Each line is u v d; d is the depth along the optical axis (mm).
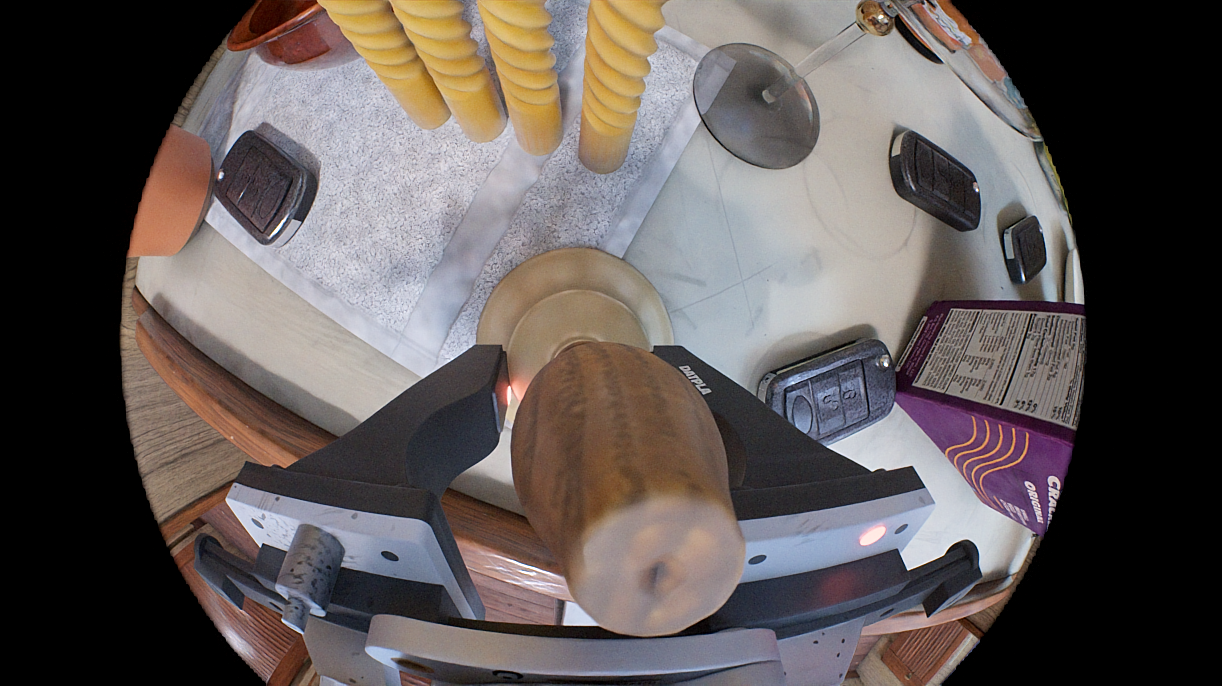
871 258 196
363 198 175
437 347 181
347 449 81
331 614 55
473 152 177
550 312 128
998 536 220
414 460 87
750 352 194
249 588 53
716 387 107
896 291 198
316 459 76
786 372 182
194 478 306
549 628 60
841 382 181
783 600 58
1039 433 87
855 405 182
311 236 174
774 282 193
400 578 60
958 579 57
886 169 194
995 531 219
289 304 179
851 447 201
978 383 135
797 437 89
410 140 175
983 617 262
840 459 82
